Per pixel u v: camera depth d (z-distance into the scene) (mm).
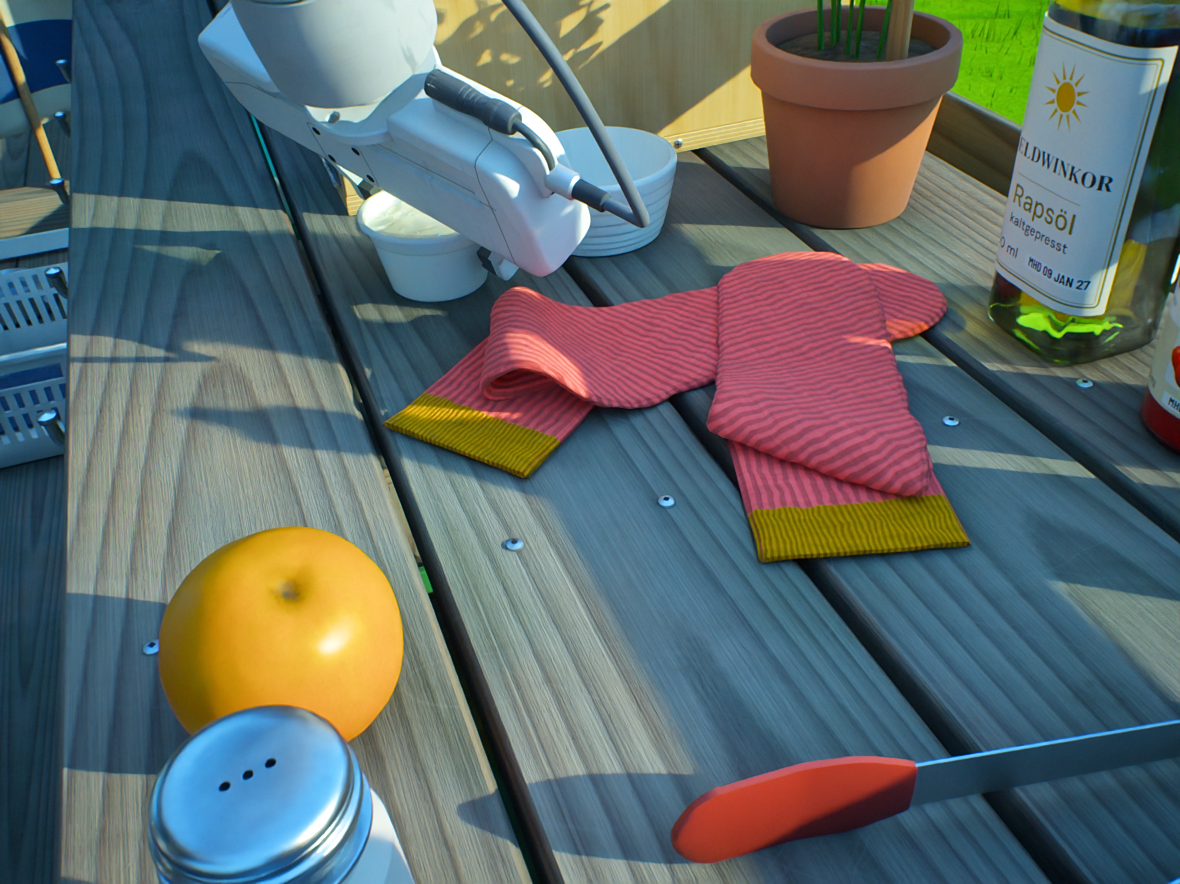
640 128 693
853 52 581
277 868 190
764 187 663
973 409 469
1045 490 424
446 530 421
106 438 481
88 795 331
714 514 421
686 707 347
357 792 205
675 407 499
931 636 366
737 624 374
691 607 382
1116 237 451
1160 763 323
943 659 358
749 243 604
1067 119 443
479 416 475
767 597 384
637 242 599
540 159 432
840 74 547
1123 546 397
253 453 467
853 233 608
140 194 696
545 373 455
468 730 343
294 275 598
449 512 429
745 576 393
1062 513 413
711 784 324
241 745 206
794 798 294
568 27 641
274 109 535
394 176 506
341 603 310
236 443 474
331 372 517
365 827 209
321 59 419
